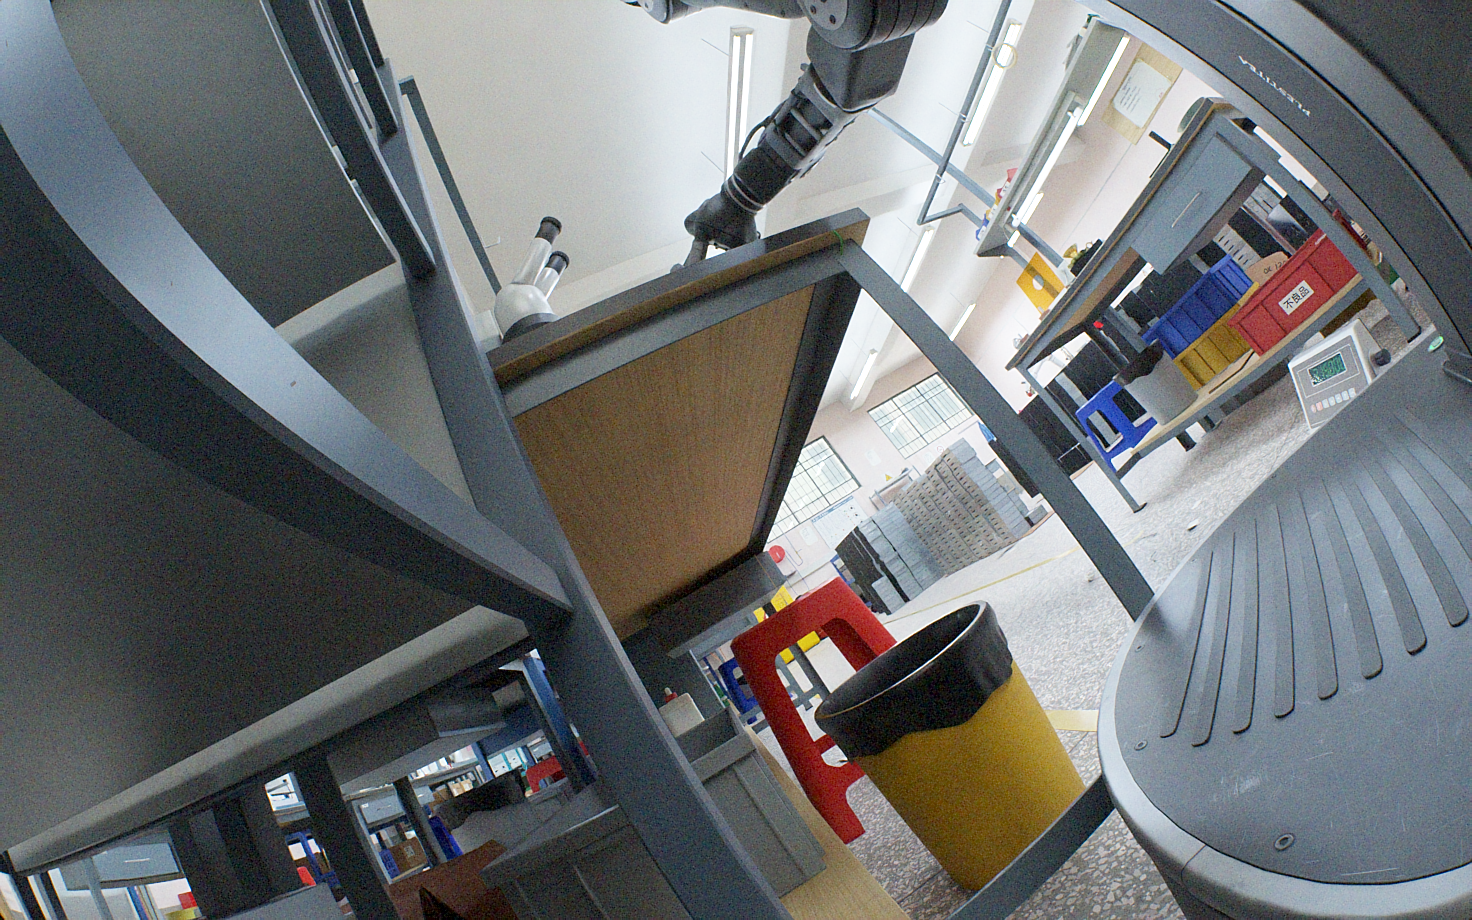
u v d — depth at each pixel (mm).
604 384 513
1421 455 147
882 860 654
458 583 157
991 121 4063
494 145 2435
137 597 93
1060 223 6629
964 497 3598
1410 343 563
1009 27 2958
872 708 492
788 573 7825
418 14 1615
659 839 218
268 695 193
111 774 135
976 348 9596
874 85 340
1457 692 54
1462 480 102
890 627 3574
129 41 104
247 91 191
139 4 92
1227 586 260
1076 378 5009
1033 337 1644
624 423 600
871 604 5524
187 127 176
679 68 2635
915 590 4479
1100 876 344
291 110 222
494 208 2773
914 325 481
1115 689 272
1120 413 2485
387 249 356
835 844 454
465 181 2511
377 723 243
